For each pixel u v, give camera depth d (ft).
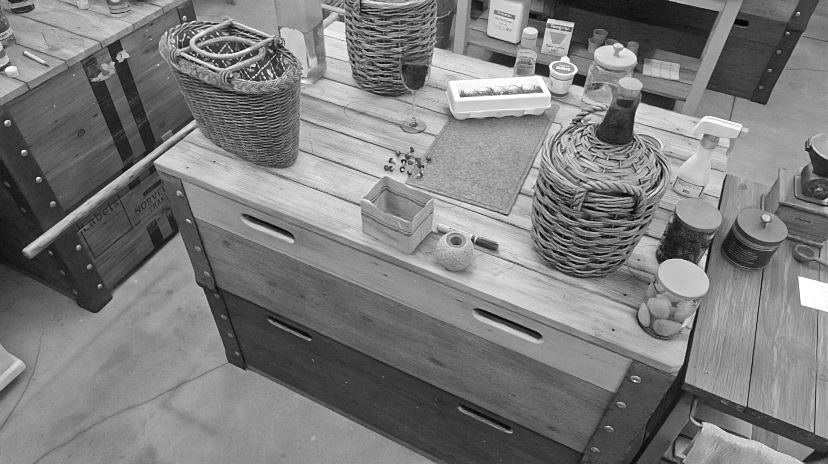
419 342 4.515
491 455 5.202
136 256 7.313
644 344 3.514
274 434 6.024
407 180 4.471
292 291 4.907
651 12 10.303
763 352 3.813
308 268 4.558
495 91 4.930
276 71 4.340
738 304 4.080
